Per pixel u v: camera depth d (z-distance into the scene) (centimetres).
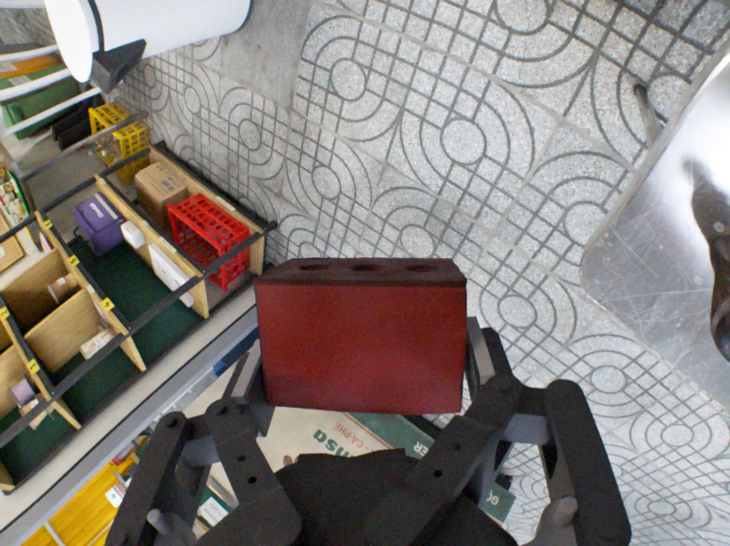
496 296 125.9
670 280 21.7
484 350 13.4
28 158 205.6
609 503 7.3
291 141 140.1
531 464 164.8
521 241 109.5
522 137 92.4
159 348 154.6
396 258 18.1
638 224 21.4
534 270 112.0
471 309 135.5
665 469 116.7
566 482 8.6
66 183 200.4
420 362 13.7
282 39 115.5
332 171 137.1
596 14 63.6
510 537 7.6
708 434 97.5
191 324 163.7
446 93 97.5
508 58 82.6
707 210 17.7
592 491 7.8
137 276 172.8
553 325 118.2
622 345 105.7
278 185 158.3
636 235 21.9
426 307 13.3
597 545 6.5
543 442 11.3
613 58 67.4
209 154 174.7
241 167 165.9
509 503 166.2
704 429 97.8
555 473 9.7
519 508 193.9
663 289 22.3
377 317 13.6
